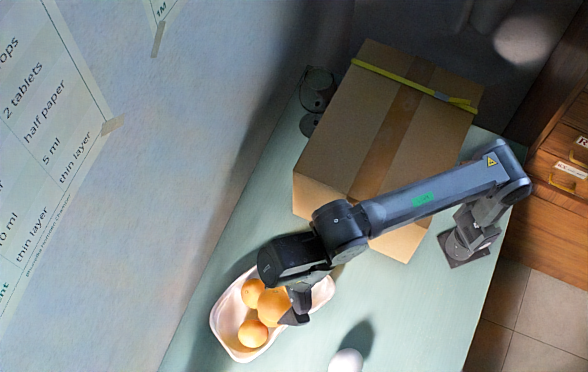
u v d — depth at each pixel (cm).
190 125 82.2
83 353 75.1
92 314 73.7
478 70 170.0
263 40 97.9
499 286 202.0
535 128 139.0
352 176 104.4
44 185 51.4
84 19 46.5
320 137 106.7
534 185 149.1
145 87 63.7
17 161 45.7
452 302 118.9
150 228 82.9
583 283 189.8
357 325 116.8
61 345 67.5
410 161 105.8
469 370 192.4
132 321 89.9
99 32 49.7
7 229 48.0
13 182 46.3
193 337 115.0
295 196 114.4
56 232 57.1
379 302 118.4
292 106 132.2
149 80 63.9
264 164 127.3
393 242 113.5
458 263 121.0
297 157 128.0
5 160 44.0
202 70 77.8
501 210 96.1
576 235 162.5
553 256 180.9
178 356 113.7
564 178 143.3
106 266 72.7
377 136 107.0
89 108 53.8
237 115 101.7
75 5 44.2
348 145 106.4
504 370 192.7
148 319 97.3
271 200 124.6
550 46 147.3
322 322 116.8
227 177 111.3
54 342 65.4
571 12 132.7
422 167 105.5
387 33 171.2
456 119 109.1
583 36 116.4
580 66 111.6
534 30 144.6
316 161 105.1
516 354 194.5
